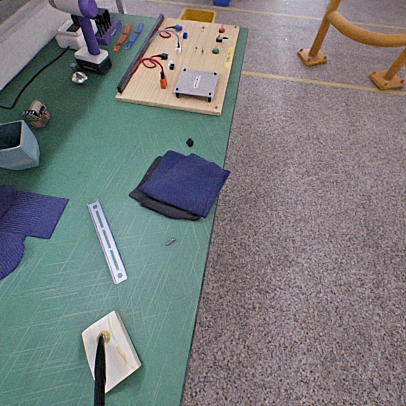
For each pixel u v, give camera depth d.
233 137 1.671
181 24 0.888
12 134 0.533
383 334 1.077
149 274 0.444
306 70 2.095
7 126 0.514
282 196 1.435
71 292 0.425
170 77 0.724
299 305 1.131
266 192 1.447
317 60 2.117
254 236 1.302
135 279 0.439
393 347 1.052
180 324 0.403
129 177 0.553
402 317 1.114
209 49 0.806
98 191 0.532
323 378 0.991
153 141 0.611
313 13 2.644
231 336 1.061
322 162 1.574
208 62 0.768
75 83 0.723
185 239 0.480
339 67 2.129
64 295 0.422
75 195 0.526
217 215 1.361
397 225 1.353
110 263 0.451
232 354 1.027
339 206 1.408
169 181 0.511
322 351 1.039
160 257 0.460
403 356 1.036
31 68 0.756
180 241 0.477
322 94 1.932
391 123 1.777
